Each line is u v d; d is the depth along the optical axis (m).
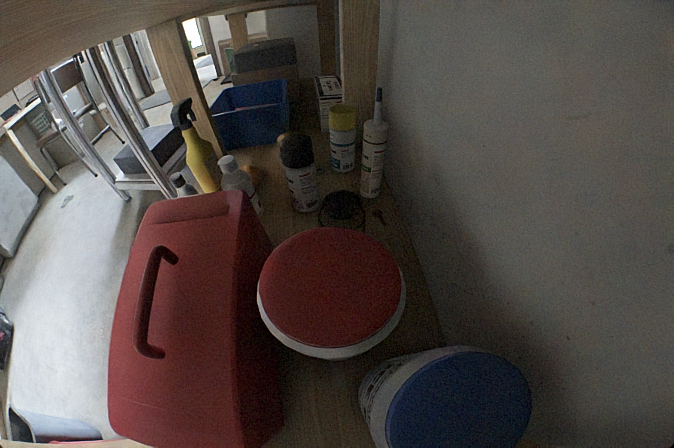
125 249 0.743
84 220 0.853
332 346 0.203
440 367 0.154
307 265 0.252
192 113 0.509
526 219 0.230
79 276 0.646
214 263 0.287
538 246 0.213
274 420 0.250
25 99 0.702
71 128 0.522
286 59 0.822
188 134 0.500
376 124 0.445
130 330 0.218
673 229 0.057
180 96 0.509
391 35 0.482
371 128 0.441
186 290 0.261
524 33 0.148
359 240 0.271
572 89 0.127
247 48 0.828
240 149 0.777
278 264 0.253
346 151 0.609
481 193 0.315
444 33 0.284
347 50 0.488
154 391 0.172
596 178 0.129
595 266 0.135
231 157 0.443
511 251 0.261
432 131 0.428
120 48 1.432
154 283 0.226
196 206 0.354
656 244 0.073
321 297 0.228
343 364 0.361
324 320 0.213
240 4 0.346
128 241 0.768
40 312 0.498
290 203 0.604
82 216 0.873
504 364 0.147
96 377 0.405
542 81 0.157
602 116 0.106
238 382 0.198
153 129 0.876
